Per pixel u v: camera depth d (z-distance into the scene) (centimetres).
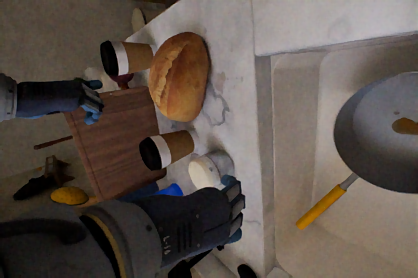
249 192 33.1
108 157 47.4
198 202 15.7
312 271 37.7
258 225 34.1
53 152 147.9
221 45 27.3
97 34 151.7
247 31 23.4
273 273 38.5
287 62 28.0
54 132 146.0
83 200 56.7
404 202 32.9
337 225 44.1
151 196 14.9
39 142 141.2
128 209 11.6
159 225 13.0
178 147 36.1
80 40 145.4
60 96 27.9
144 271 10.3
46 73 136.4
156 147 33.4
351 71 32.9
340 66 33.9
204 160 32.0
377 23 14.5
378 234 37.8
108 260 8.6
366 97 32.1
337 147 31.3
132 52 36.7
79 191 57.3
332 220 44.7
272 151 31.0
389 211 35.1
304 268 38.5
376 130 32.5
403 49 27.2
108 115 44.7
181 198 15.5
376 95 31.0
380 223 36.9
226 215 17.2
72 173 124.1
